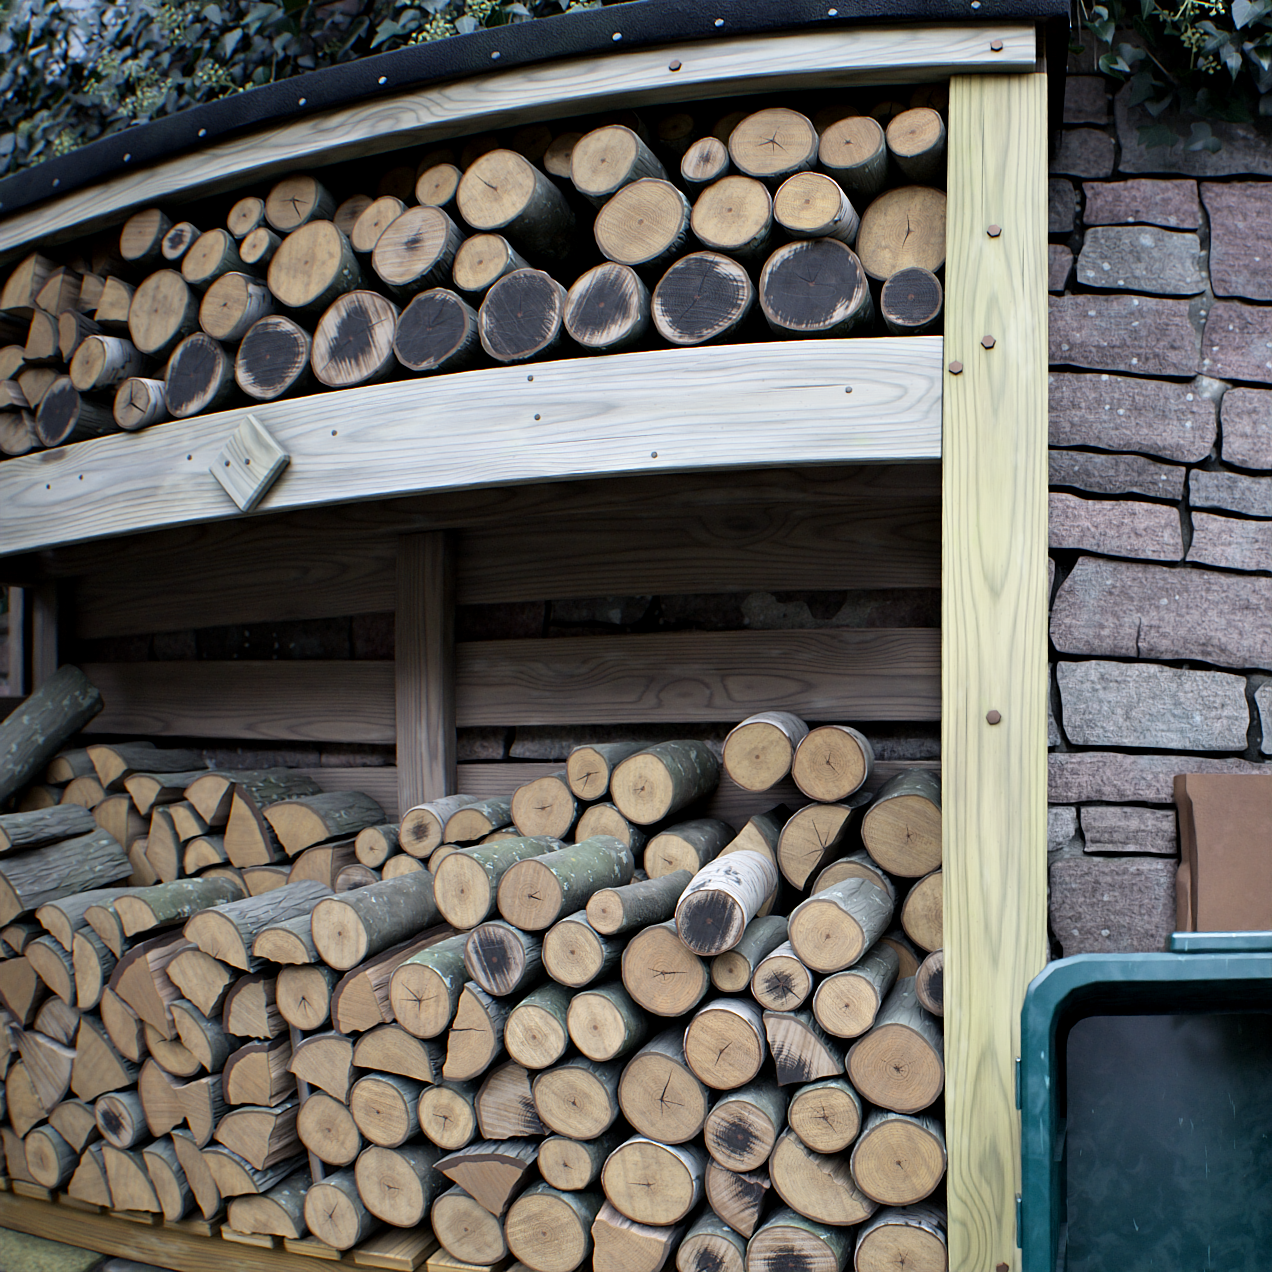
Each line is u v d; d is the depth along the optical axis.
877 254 1.153
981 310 1.106
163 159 1.053
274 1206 1.244
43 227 1.060
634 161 1.087
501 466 1.134
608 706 1.636
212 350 1.120
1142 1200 1.226
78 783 1.442
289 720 1.643
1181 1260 1.219
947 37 1.045
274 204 1.096
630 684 1.632
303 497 1.138
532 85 1.051
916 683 1.629
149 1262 1.311
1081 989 0.939
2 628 1.677
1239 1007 1.251
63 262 1.138
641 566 1.611
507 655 1.628
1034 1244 0.901
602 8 1.024
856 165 1.092
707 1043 1.204
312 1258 1.300
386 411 1.126
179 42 1.229
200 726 1.645
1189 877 1.648
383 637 1.680
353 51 1.489
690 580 1.613
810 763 1.415
